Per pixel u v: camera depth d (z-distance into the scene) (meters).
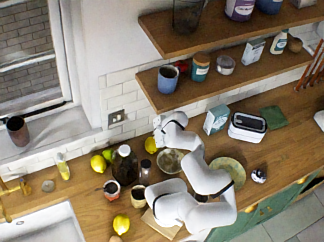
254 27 1.311
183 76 1.528
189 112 1.990
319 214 2.707
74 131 1.673
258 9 1.386
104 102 1.574
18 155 1.556
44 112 1.692
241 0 1.247
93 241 1.535
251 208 1.825
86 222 1.589
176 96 1.450
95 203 1.654
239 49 1.686
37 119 1.694
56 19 1.353
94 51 1.325
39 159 1.661
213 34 1.254
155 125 1.557
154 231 1.597
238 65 1.611
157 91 1.457
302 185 2.210
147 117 1.830
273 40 1.765
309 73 2.367
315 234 2.592
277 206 2.337
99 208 1.640
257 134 1.907
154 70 1.533
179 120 1.382
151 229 1.601
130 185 1.735
